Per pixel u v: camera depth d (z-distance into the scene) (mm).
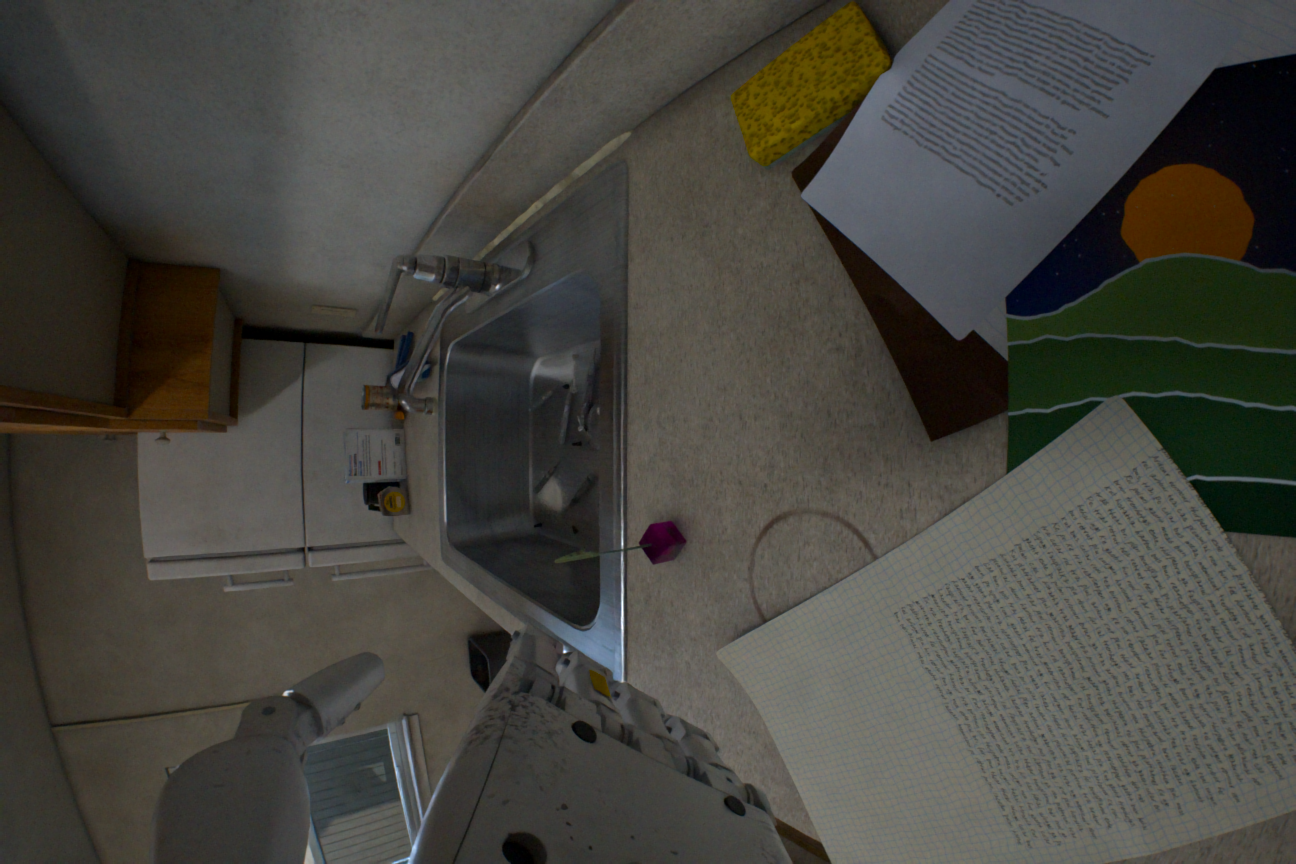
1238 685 106
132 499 1346
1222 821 97
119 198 408
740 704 322
